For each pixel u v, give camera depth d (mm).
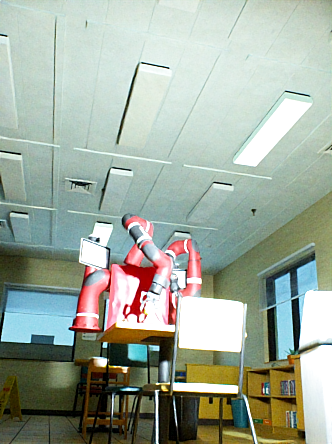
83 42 3629
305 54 3665
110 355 3487
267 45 3587
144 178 5844
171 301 3311
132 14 3345
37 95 4296
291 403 6300
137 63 3833
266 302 7655
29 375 8694
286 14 3294
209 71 3896
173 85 4088
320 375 1772
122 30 3467
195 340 2078
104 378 5324
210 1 3212
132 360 3540
